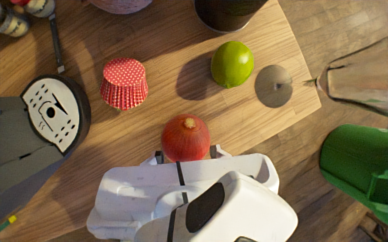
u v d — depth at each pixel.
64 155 0.262
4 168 0.154
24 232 0.295
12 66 0.262
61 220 0.302
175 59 0.296
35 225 0.297
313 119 1.258
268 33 0.307
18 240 0.295
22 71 0.266
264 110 0.321
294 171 1.284
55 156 0.247
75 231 1.159
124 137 0.300
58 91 0.251
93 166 0.299
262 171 0.196
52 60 0.272
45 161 0.222
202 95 0.307
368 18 1.233
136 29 0.284
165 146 0.248
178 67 0.298
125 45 0.285
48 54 0.270
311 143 1.276
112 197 0.176
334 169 1.121
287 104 0.325
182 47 0.295
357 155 0.932
